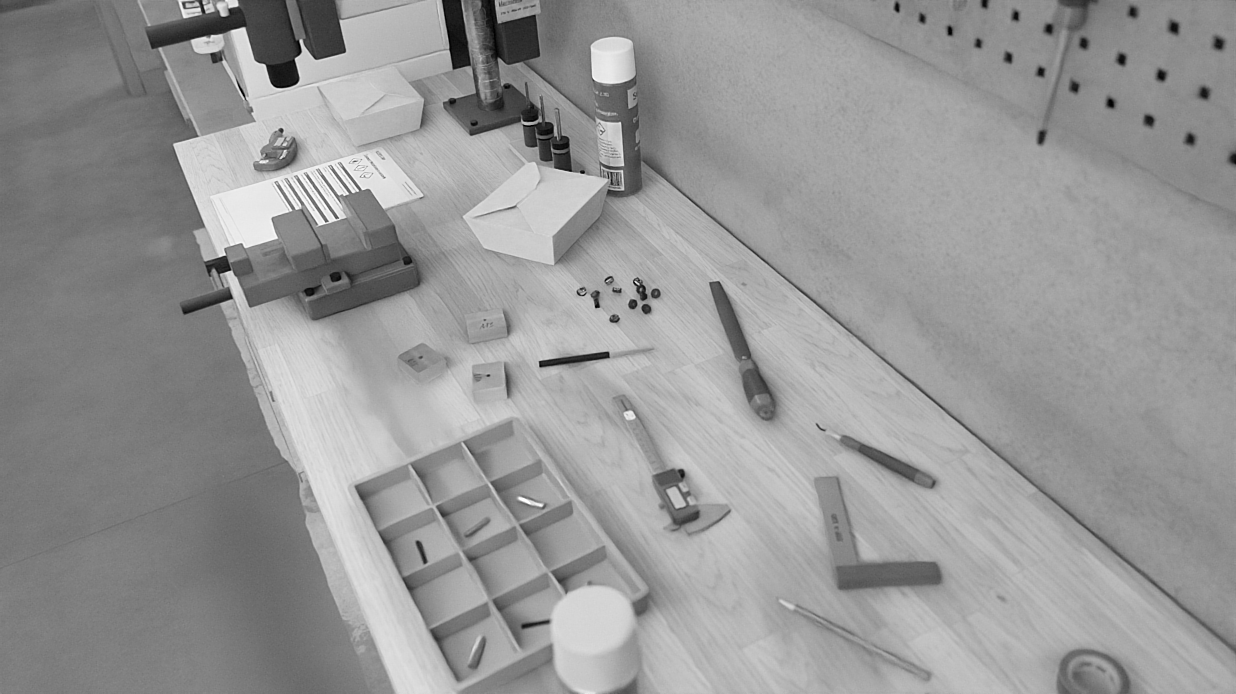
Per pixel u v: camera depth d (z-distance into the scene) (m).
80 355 2.899
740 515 1.107
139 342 2.929
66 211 3.562
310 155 1.832
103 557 2.298
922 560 1.044
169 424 2.641
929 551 1.052
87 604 2.196
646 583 1.044
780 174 1.383
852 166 1.233
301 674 2.024
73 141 4.000
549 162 1.732
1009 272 1.053
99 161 3.848
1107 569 1.020
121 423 2.656
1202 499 0.926
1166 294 0.888
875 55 1.127
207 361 2.839
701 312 1.395
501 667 0.942
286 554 2.272
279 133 1.871
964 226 1.091
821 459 1.164
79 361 2.877
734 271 1.466
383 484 1.158
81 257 3.315
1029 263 1.023
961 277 1.123
